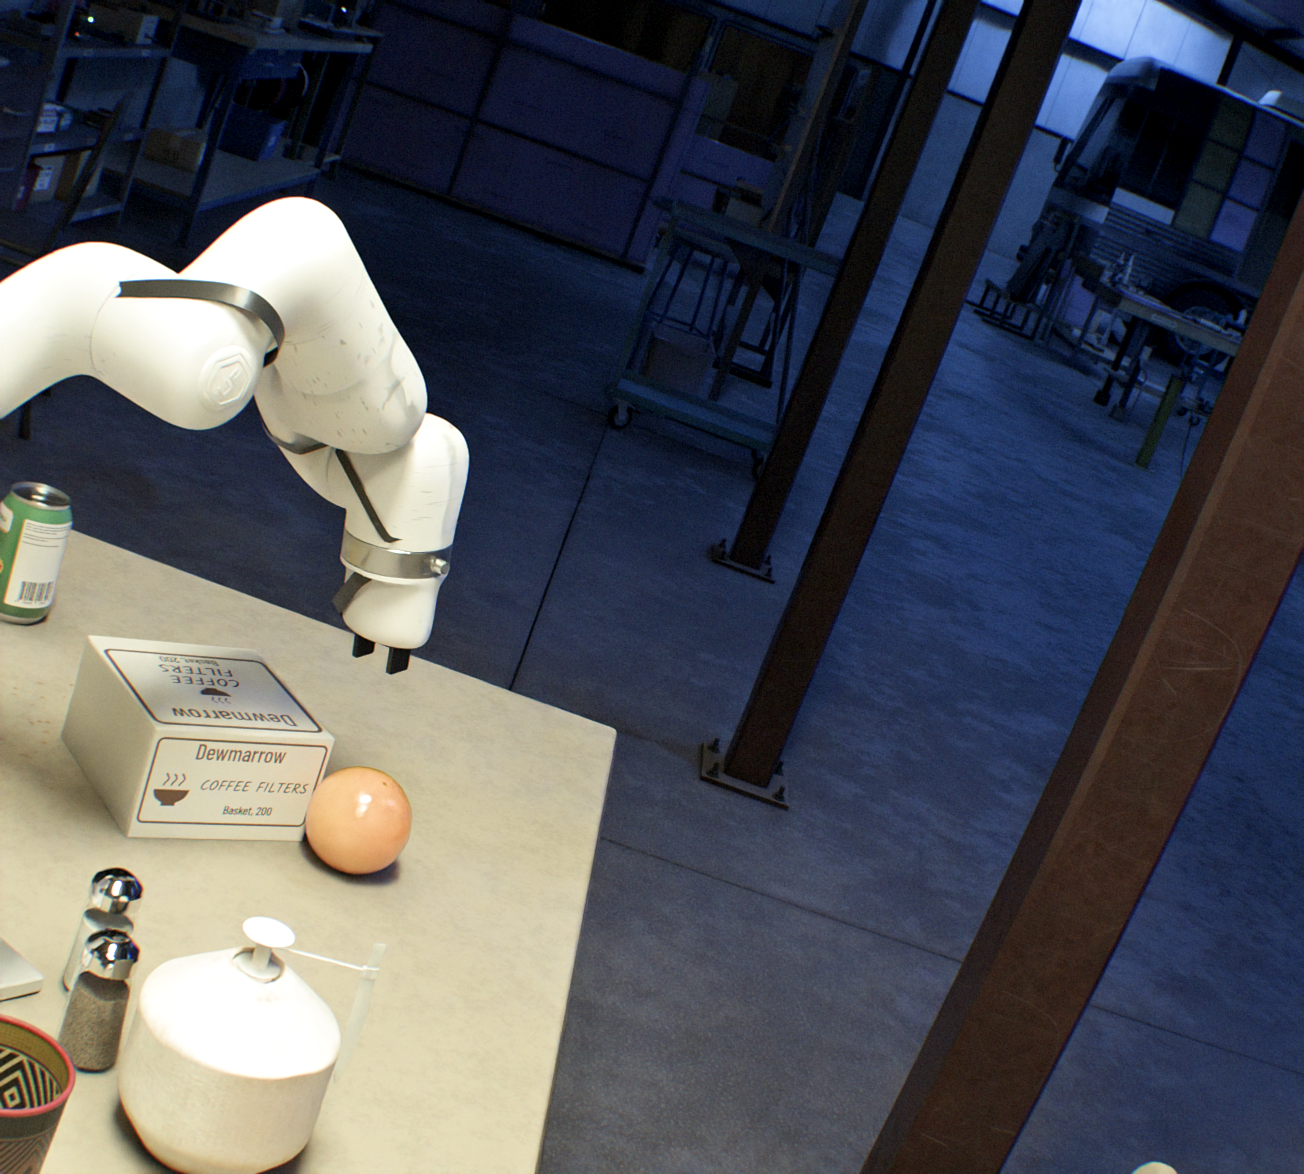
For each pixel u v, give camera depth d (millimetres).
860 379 10625
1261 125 21713
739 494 6644
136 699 1323
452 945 1346
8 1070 895
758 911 3416
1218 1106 3288
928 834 4106
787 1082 2855
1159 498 10620
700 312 10861
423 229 10112
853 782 4252
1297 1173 3131
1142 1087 3261
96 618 1664
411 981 1277
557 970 1368
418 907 1382
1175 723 1548
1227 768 5545
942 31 5200
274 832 1392
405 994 1258
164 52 6926
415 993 1264
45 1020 1072
